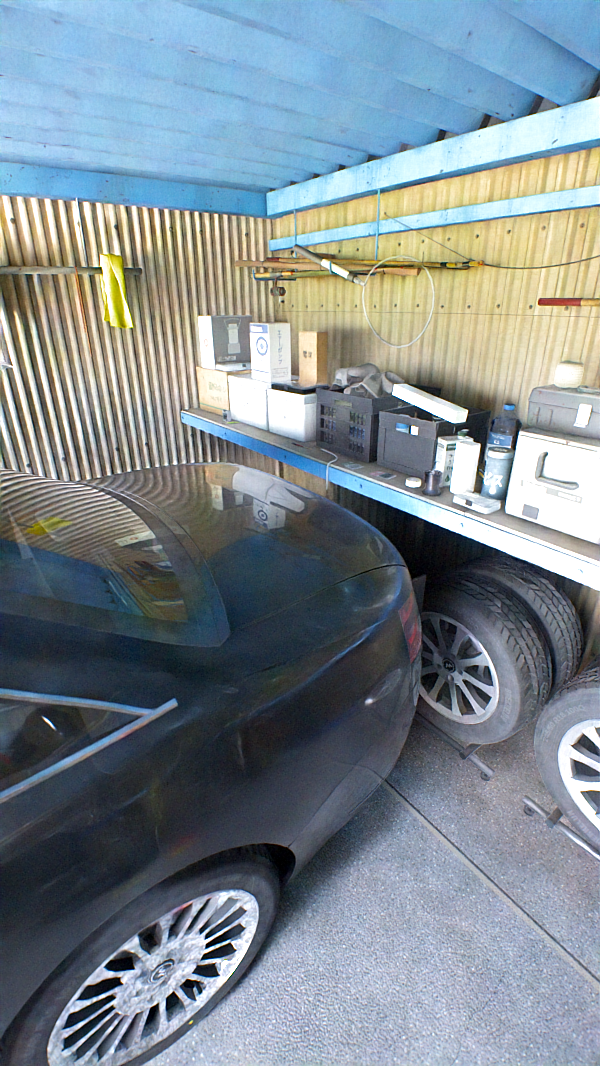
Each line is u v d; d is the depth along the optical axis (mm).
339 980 1347
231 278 3027
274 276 2628
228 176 2531
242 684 1050
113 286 2486
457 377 2345
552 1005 1280
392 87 1546
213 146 2054
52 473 2793
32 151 2008
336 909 1517
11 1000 777
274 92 1538
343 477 1997
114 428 2912
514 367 2095
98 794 857
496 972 1355
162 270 2768
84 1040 986
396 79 1529
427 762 2016
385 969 1369
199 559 1400
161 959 1081
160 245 2710
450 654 1959
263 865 1166
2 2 977
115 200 2413
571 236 1768
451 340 2315
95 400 2796
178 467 2298
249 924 1234
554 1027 1237
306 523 1669
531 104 1668
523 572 1993
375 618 1306
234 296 3099
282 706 1092
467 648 2229
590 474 1297
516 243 1935
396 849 1689
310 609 1248
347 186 2373
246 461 3601
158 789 914
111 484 2044
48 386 2615
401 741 1512
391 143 2095
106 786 866
